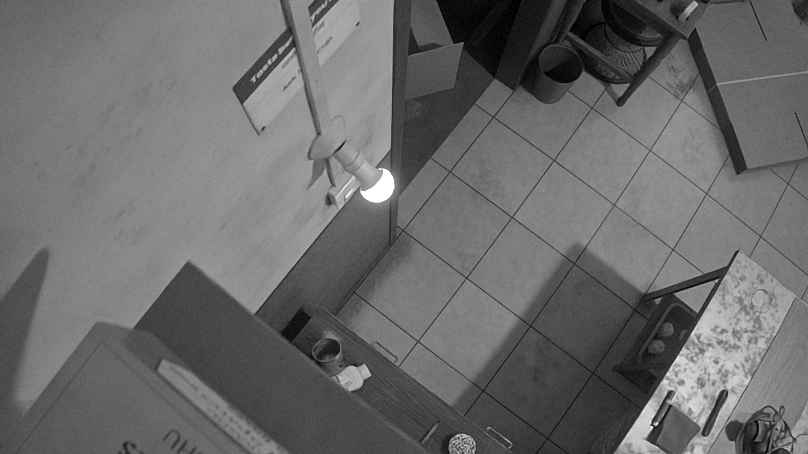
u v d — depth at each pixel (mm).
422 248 2674
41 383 713
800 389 1731
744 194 2746
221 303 478
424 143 2789
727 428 1705
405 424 1735
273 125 850
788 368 1747
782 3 2888
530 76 2875
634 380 2323
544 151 2785
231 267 1085
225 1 561
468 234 2690
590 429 2492
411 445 454
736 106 2741
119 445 357
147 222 712
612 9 2499
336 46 847
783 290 1810
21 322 594
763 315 1791
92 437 357
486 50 2906
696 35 2847
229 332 473
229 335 472
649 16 2218
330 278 1988
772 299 1803
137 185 640
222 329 473
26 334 616
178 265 874
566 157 2779
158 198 699
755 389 1733
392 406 1747
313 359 1777
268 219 1092
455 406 2516
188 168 717
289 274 1486
